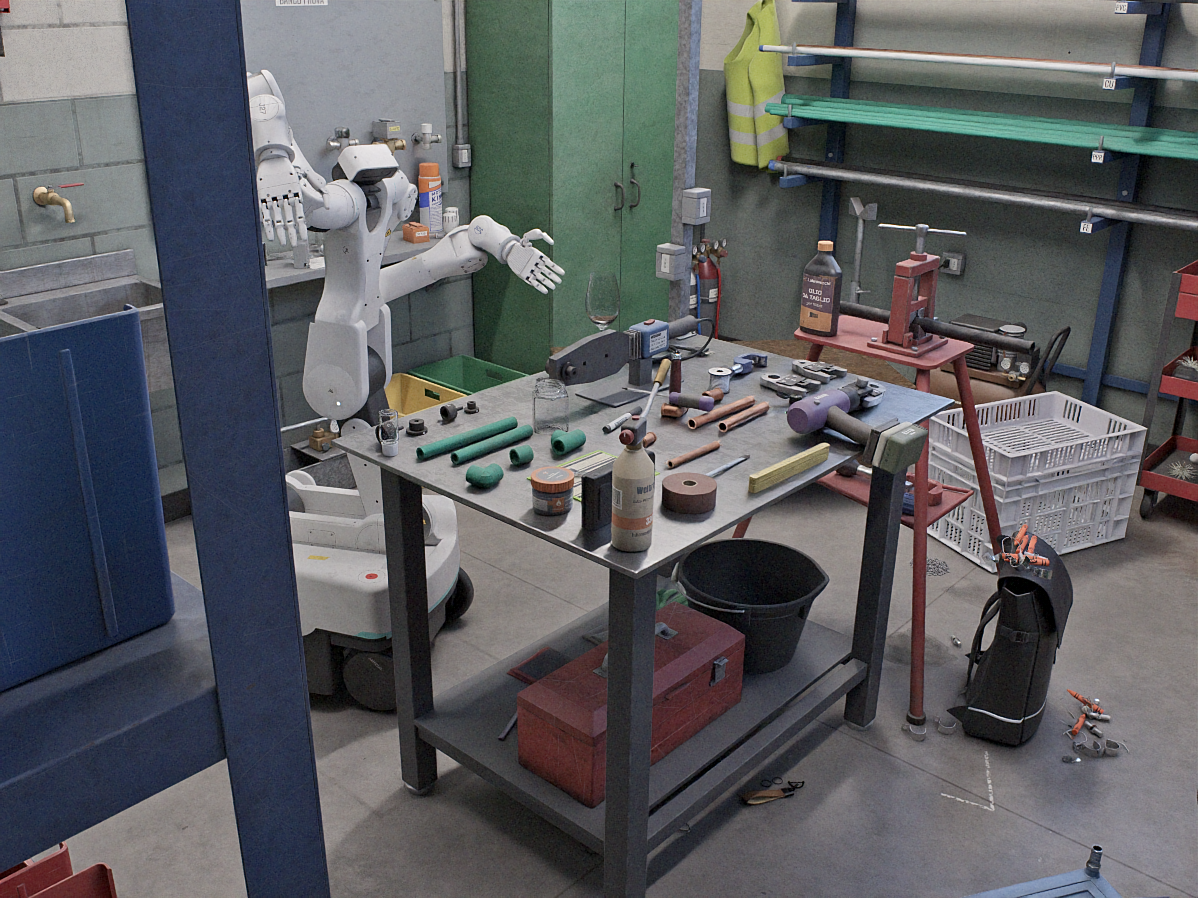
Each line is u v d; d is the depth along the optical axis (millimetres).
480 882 2320
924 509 2805
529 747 2301
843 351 4247
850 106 4604
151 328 3204
